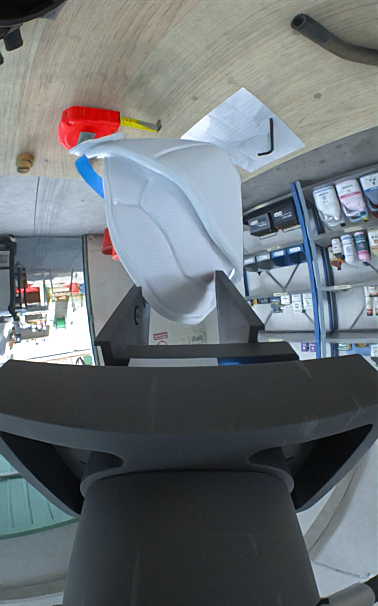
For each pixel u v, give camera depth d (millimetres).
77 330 5700
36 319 4647
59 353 5328
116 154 96
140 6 62
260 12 68
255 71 149
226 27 92
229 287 96
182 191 102
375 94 135
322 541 731
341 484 1138
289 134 262
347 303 1732
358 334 1566
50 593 360
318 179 1489
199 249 118
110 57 117
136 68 139
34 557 620
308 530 836
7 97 117
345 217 1527
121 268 2510
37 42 68
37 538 804
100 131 201
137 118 220
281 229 2003
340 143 981
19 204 1299
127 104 191
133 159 90
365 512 806
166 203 98
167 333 2855
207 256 124
